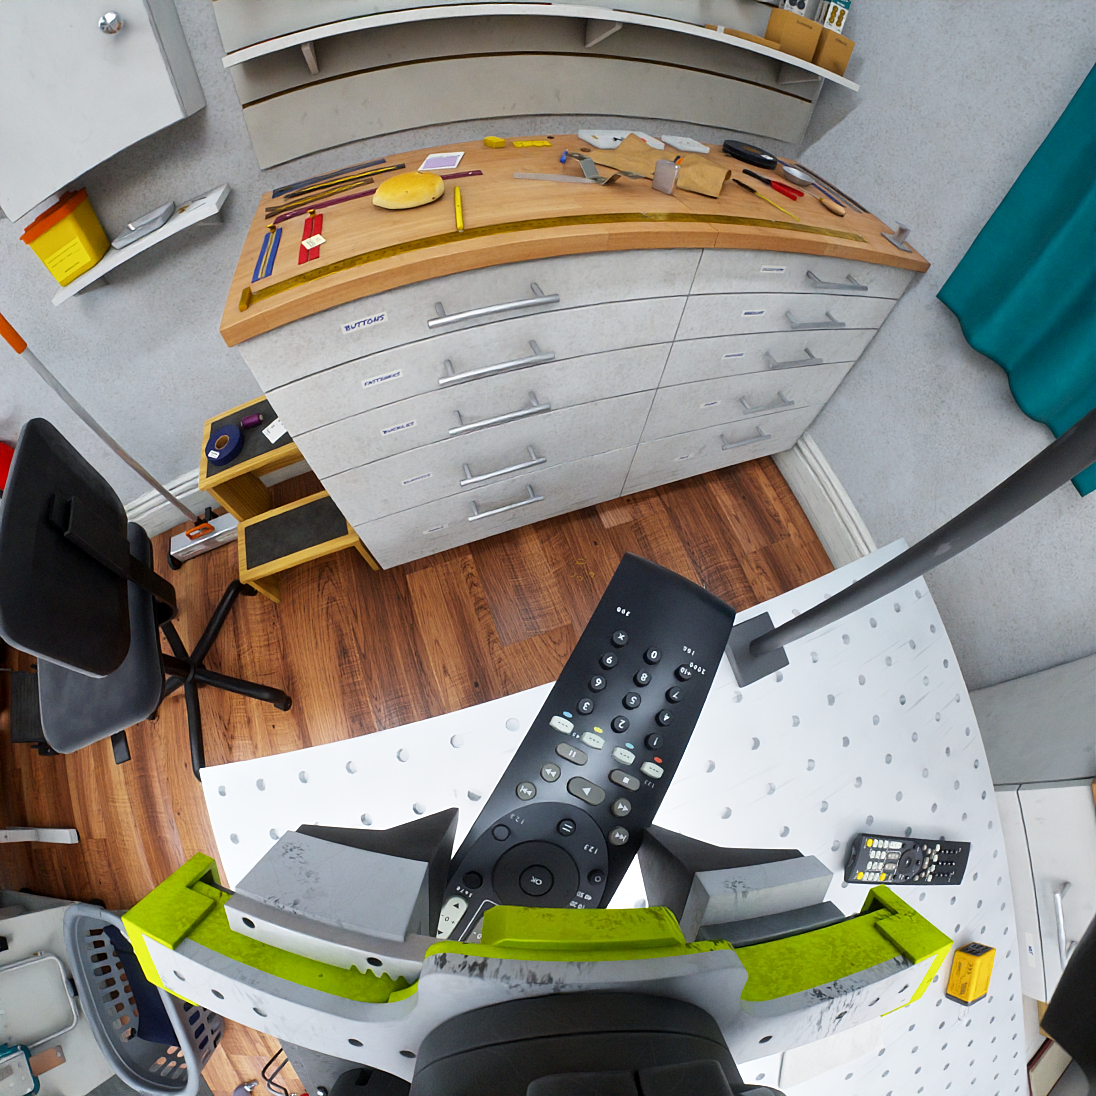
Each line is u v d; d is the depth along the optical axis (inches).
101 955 23.35
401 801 13.89
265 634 44.43
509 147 23.91
